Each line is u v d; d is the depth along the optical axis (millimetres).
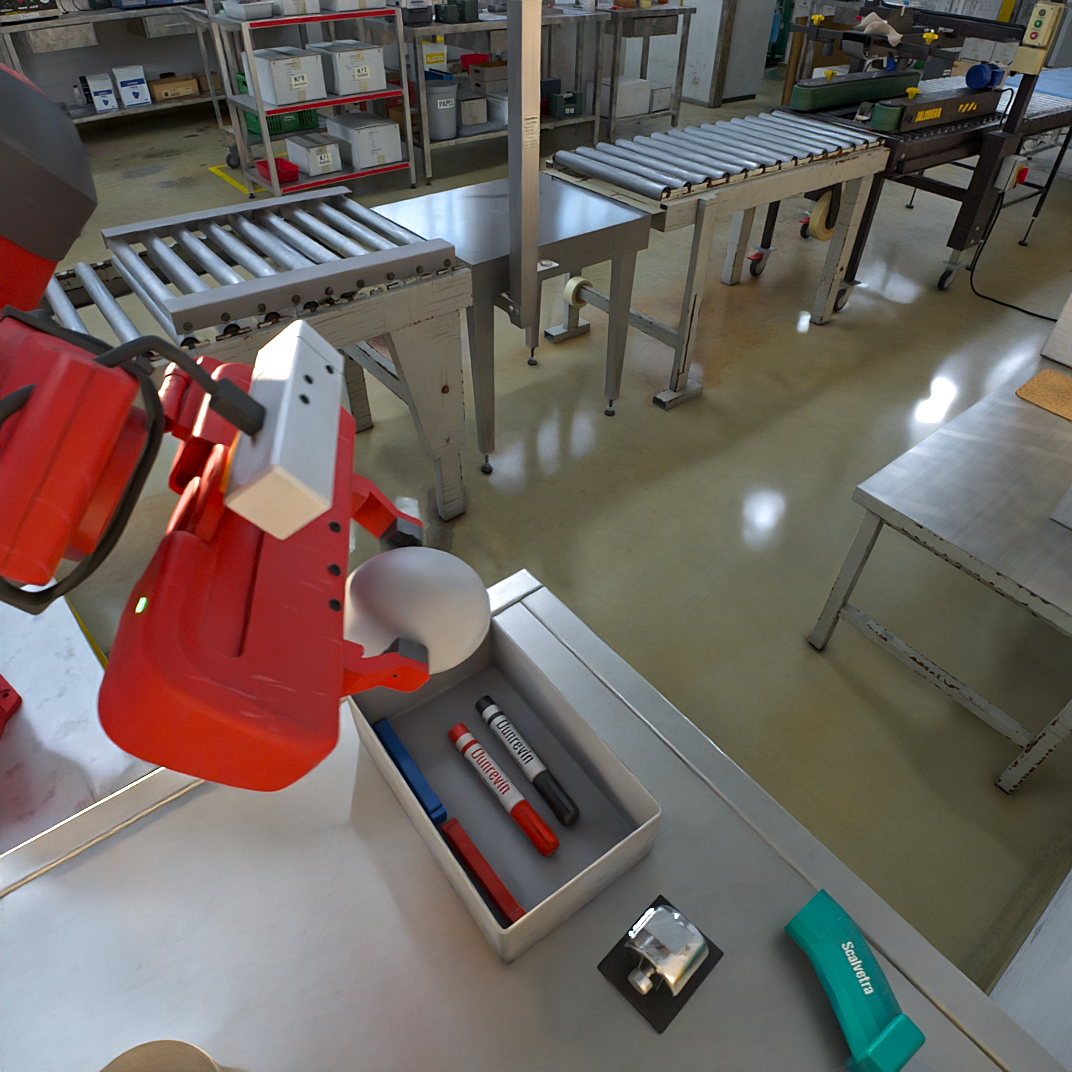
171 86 5303
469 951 512
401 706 653
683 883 550
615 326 2218
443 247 1558
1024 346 2920
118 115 5098
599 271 3389
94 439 186
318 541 293
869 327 3007
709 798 603
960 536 1290
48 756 803
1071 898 1082
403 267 1518
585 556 1948
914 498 1370
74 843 558
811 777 1467
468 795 600
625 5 4662
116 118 5629
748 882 551
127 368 245
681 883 550
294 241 1631
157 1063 434
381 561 329
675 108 5317
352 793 603
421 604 313
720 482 2196
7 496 176
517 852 564
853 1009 451
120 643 233
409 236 1652
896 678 1655
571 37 5167
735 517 2076
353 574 336
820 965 476
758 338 2907
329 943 514
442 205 2035
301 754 231
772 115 2769
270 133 4366
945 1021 476
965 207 3041
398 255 1511
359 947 512
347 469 336
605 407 2501
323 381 263
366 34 4202
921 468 1443
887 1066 416
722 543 1993
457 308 1642
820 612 1807
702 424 2431
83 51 5240
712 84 6057
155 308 1414
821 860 559
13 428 184
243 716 219
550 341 2857
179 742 222
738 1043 469
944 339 2944
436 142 4246
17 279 279
